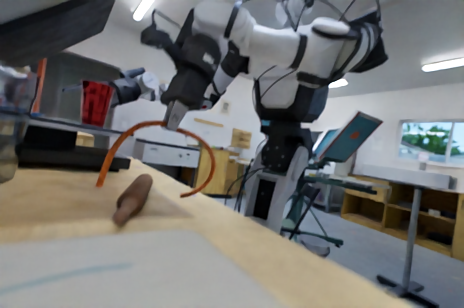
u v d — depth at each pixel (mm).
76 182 542
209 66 519
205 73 520
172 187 659
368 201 5044
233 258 284
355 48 538
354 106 5608
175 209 447
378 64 721
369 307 236
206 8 519
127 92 877
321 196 5523
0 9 566
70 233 286
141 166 1013
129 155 4349
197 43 512
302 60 531
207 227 377
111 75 5240
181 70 511
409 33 3034
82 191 474
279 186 800
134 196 369
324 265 311
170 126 495
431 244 3679
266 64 809
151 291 196
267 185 867
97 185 433
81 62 4936
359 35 534
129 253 249
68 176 592
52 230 288
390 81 4550
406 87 4738
